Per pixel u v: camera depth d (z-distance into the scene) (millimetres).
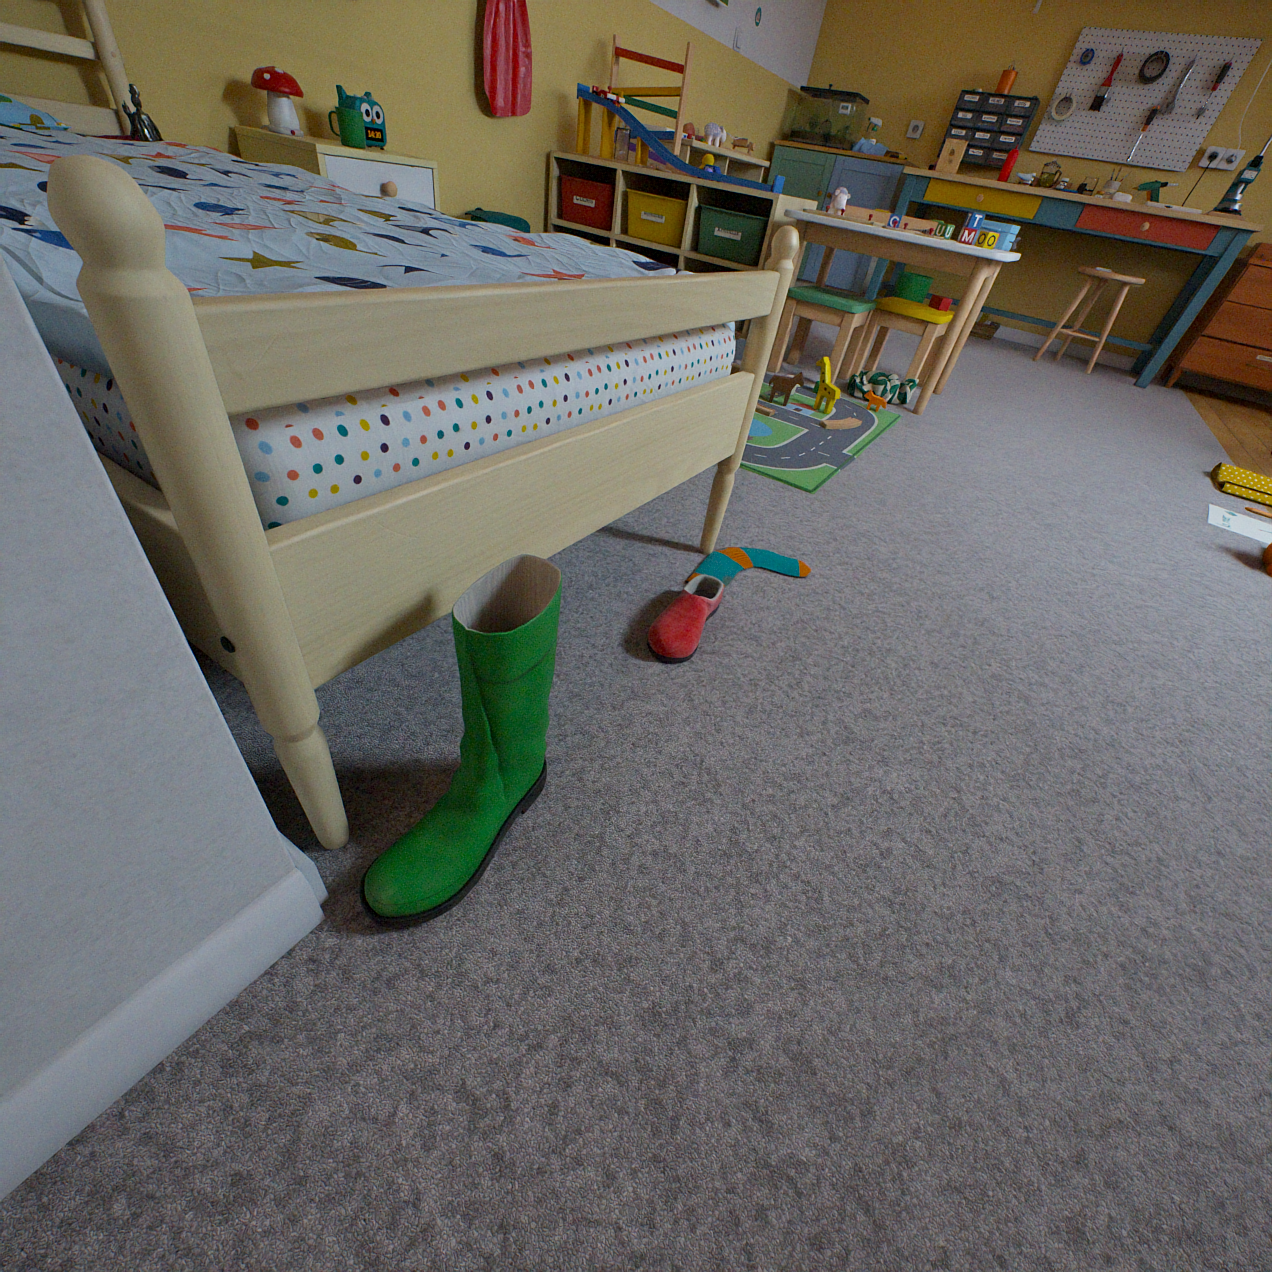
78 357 340
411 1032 422
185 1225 335
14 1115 316
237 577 319
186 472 277
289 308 286
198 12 1376
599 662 764
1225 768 789
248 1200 346
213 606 333
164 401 256
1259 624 1143
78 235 217
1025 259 3603
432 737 630
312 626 384
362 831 535
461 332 377
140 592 258
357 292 318
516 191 2323
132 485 361
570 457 540
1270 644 1085
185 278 402
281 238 518
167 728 298
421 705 662
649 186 2400
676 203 2188
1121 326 3518
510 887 515
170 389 255
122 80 1264
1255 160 2759
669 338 665
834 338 2905
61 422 210
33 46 1167
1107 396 2799
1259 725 878
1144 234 2872
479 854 506
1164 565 1300
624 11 2358
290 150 1443
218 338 267
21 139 816
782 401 1848
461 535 464
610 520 662
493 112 2050
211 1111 374
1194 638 1059
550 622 437
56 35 1184
